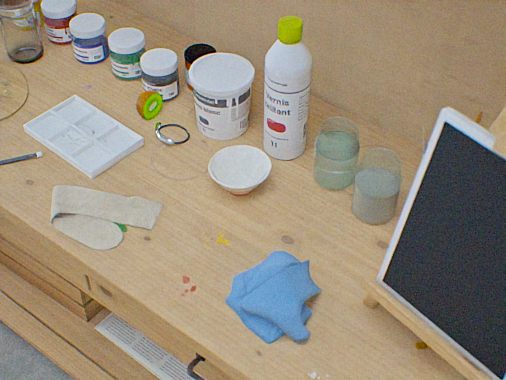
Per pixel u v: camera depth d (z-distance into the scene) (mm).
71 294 1847
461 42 1273
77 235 1299
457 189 978
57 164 1421
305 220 1331
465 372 1038
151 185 1388
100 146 1438
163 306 1202
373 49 1400
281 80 1299
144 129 1491
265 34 1554
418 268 1070
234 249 1284
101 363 1817
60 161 1427
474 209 968
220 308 1201
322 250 1284
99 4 1795
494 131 930
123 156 1431
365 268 1259
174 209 1346
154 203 1351
